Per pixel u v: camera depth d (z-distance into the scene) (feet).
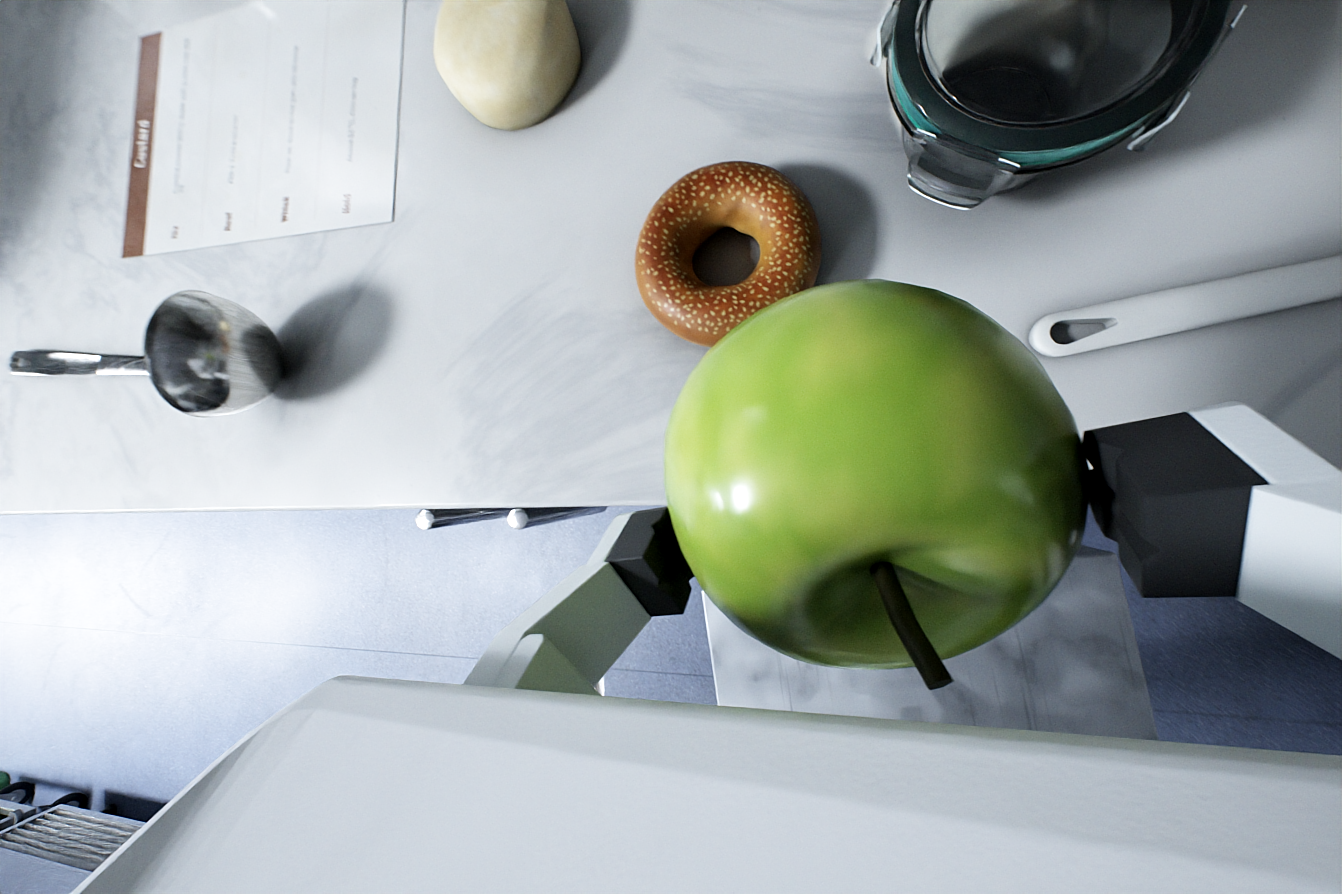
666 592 0.289
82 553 5.692
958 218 0.773
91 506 1.265
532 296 0.964
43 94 1.426
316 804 0.184
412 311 1.037
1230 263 0.680
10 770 5.797
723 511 0.206
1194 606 3.008
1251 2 0.691
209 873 0.181
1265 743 2.884
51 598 5.788
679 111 0.906
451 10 0.894
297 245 1.133
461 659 4.312
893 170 0.802
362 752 0.197
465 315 1.002
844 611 0.236
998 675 1.057
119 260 1.294
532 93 0.912
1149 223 0.707
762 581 0.206
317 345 1.100
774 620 0.222
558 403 0.935
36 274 1.384
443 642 4.370
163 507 1.196
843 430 0.179
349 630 4.643
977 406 0.175
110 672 5.454
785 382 0.196
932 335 0.188
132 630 5.403
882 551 0.196
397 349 1.041
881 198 0.805
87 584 5.638
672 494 0.248
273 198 1.158
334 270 1.100
